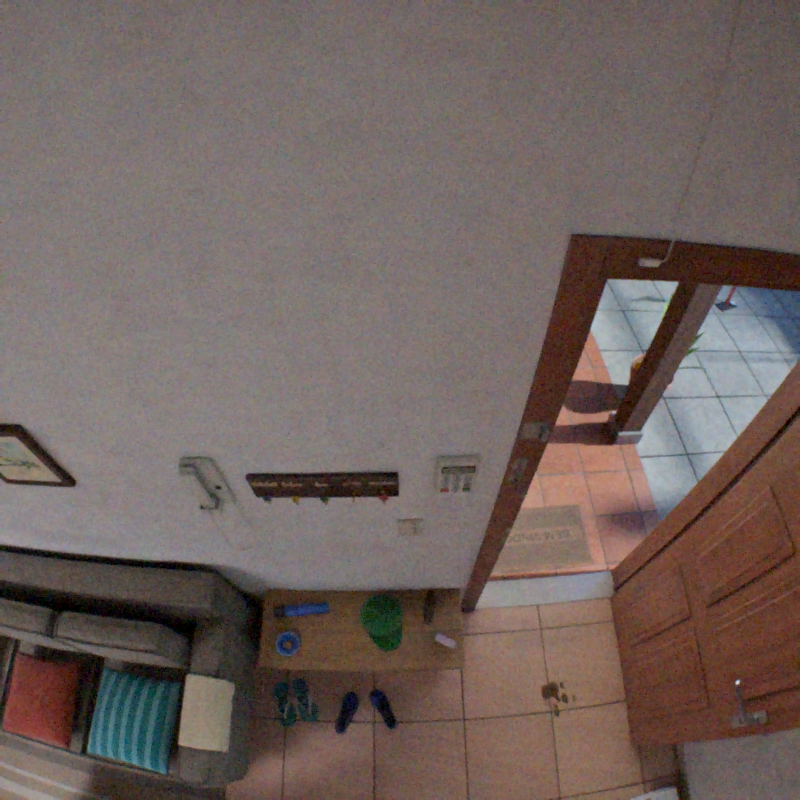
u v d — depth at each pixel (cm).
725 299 396.6
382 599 191.5
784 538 108.3
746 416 307.7
